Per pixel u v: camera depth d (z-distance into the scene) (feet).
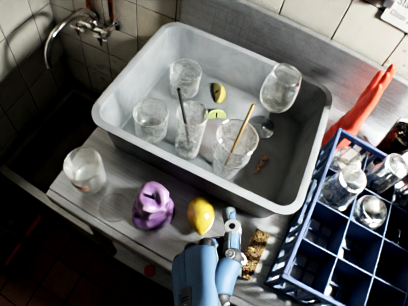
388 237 2.460
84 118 5.897
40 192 4.395
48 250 4.771
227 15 2.841
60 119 5.355
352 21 2.390
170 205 2.289
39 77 4.554
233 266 1.720
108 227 2.229
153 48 2.619
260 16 2.688
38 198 4.347
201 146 2.644
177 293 1.729
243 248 2.283
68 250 4.825
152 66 2.738
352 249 2.329
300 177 2.197
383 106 2.763
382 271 2.263
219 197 2.389
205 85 2.974
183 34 2.787
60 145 5.554
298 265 2.224
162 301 4.654
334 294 2.181
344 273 2.189
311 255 2.225
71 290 4.529
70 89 5.370
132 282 4.734
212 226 2.337
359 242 2.366
